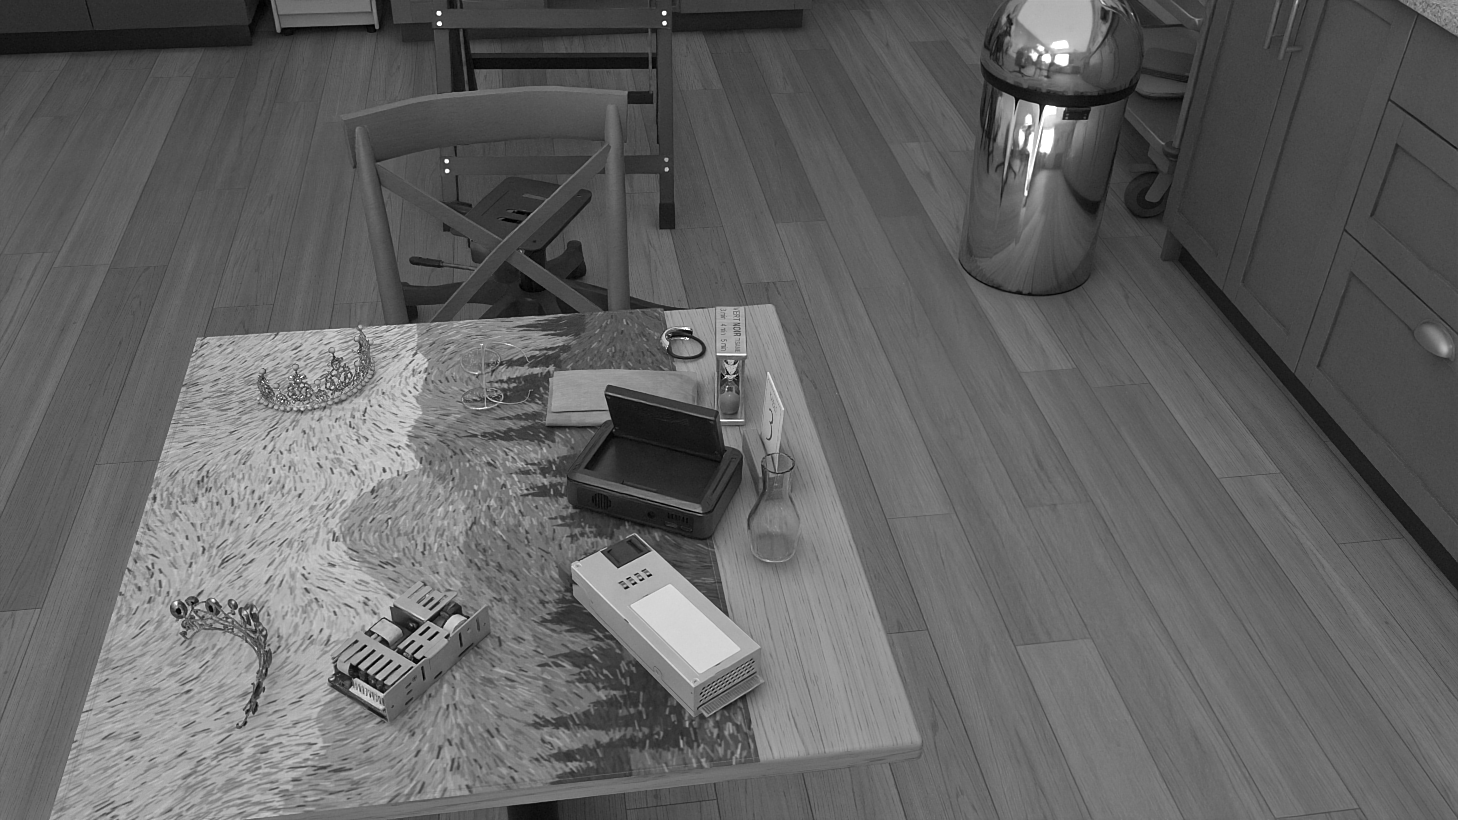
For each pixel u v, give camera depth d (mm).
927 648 2179
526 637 1181
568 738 1091
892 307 3032
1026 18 2760
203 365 1513
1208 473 2563
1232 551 2384
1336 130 2473
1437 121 2185
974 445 2621
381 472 1364
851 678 1151
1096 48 2722
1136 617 2245
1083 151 2865
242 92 3941
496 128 1858
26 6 3999
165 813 1025
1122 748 2019
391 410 1450
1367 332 2426
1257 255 2777
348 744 1082
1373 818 1924
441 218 1881
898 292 3086
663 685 1135
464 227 1897
